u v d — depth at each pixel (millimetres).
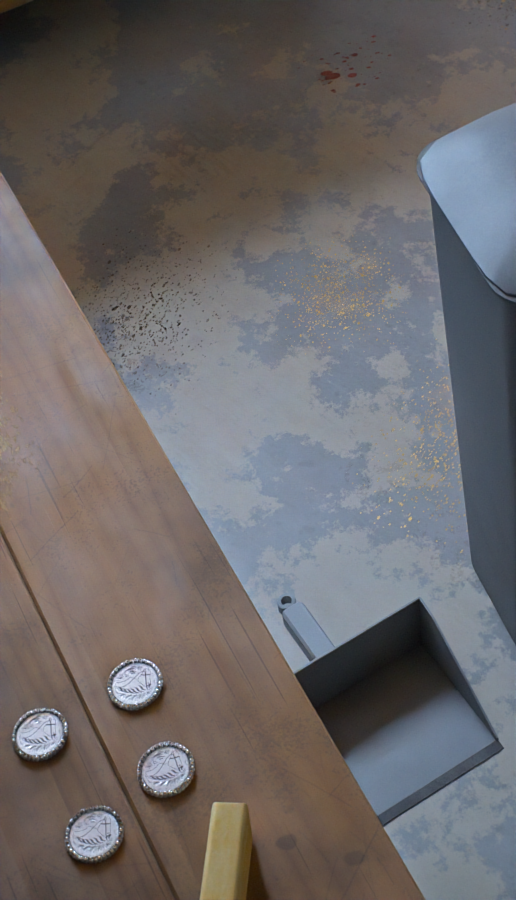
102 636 1308
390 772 2351
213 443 2770
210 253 3056
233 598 1318
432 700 2417
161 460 1414
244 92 3337
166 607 1319
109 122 3322
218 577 1332
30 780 1234
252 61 3397
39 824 1210
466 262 2159
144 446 1426
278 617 2539
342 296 2952
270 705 1253
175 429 2798
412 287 2949
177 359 2898
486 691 2421
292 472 2714
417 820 2305
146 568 1345
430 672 2447
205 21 3498
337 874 1162
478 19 3407
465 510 2630
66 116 3348
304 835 1183
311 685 2402
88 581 1343
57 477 1414
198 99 3339
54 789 1227
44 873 1186
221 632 1299
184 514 1375
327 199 3115
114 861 1186
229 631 1298
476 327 2198
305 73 3355
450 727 2386
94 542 1367
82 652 1300
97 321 2976
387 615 2419
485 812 2302
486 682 2431
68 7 3579
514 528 2300
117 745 1245
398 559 2584
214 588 1326
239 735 1240
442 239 2225
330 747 1225
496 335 2131
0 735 1261
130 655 1294
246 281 3001
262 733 1239
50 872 1186
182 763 1228
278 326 2923
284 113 3284
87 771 1234
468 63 3322
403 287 2951
